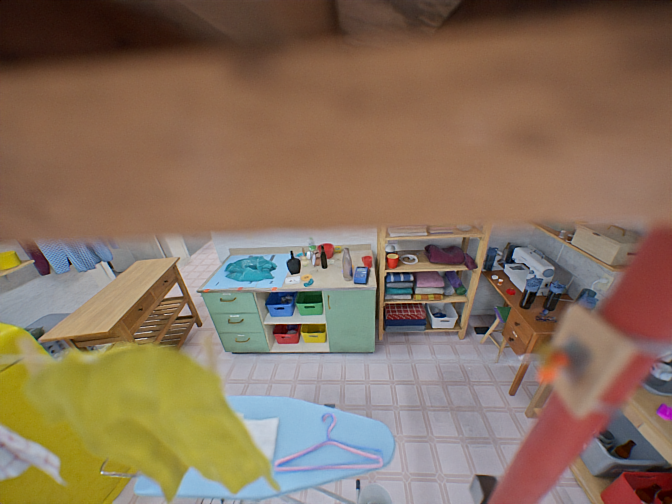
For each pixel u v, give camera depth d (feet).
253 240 8.355
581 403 1.223
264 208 0.707
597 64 0.518
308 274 7.142
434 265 7.298
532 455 1.677
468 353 7.920
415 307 8.155
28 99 0.601
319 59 0.536
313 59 0.536
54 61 1.200
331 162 0.638
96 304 6.478
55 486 4.292
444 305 9.108
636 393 3.809
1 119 0.626
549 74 0.529
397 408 6.552
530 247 7.865
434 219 0.699
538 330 5.463
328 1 1.372
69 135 0.637
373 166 0.638
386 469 5.425
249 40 0.496
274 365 7.965
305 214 0.710
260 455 1.894
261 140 0.620
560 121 0.570
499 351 7.390
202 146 0.634
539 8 1.394
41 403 1.439
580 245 5.311
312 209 0.702
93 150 0.652
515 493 1.904
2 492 3.715
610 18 0.490
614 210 0.663
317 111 0.584
